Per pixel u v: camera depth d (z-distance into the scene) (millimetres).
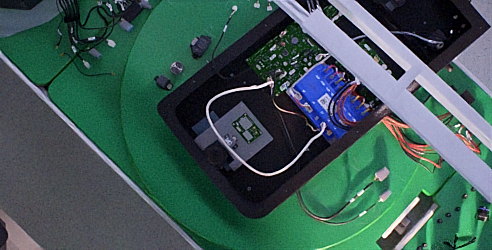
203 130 2444
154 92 2463
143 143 2438
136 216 3240
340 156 2431
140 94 2462
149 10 2549
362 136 2369
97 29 2539
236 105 2454
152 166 2427
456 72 2516
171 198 2411
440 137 1451
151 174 2423
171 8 2506
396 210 2446
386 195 2389
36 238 3225
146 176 2422
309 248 2387
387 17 2468
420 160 2432
